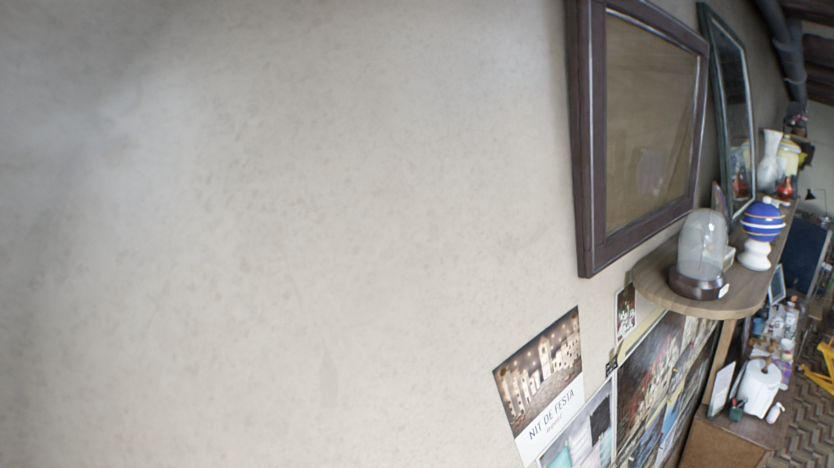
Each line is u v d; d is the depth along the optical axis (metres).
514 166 0.219
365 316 0.175
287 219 0.106
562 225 0.301
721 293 0.385
